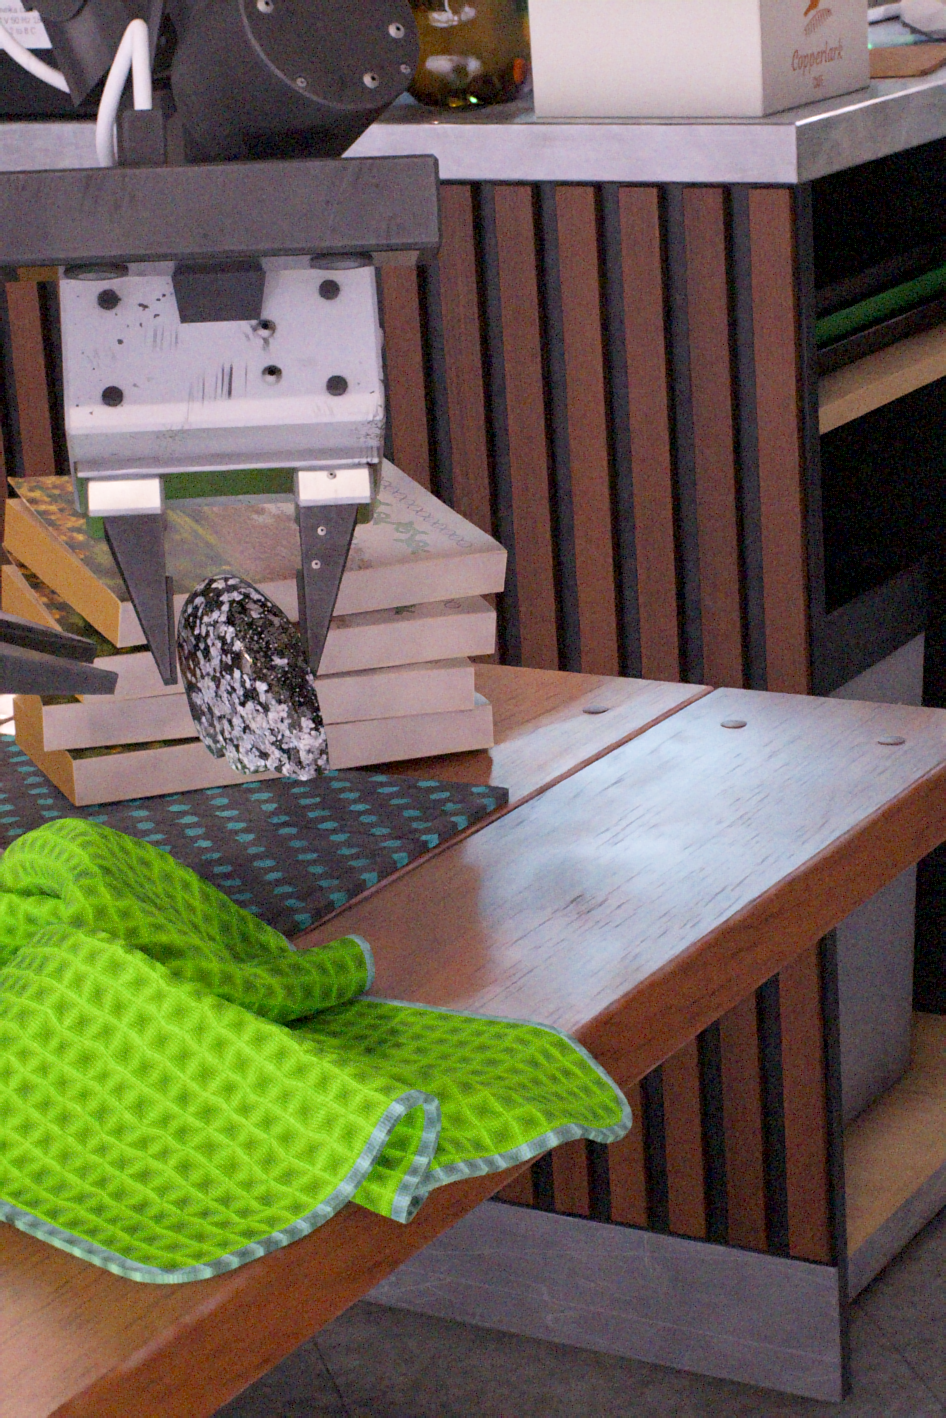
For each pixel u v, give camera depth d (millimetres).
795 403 2111
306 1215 884
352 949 1039
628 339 2160
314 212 895
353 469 949
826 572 2573
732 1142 2286
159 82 958
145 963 940
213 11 932
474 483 2252
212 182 893
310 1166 898
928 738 1283
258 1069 918
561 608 2253
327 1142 900
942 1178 2585
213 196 893
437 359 2252
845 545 2562
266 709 908
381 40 936
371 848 1182
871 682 2441
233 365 937
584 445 2199
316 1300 889
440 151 2193
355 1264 906
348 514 946
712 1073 2290
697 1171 2308
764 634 2177
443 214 2208
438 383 2256
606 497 2201
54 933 968
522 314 2197
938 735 1286
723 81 2101
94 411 929
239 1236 877
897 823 1214
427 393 2257
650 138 2110
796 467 2122
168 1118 917
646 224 2131
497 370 2229
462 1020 1018
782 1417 2289
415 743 1287
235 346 939
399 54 937
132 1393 818
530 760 1287
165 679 928
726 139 2083
